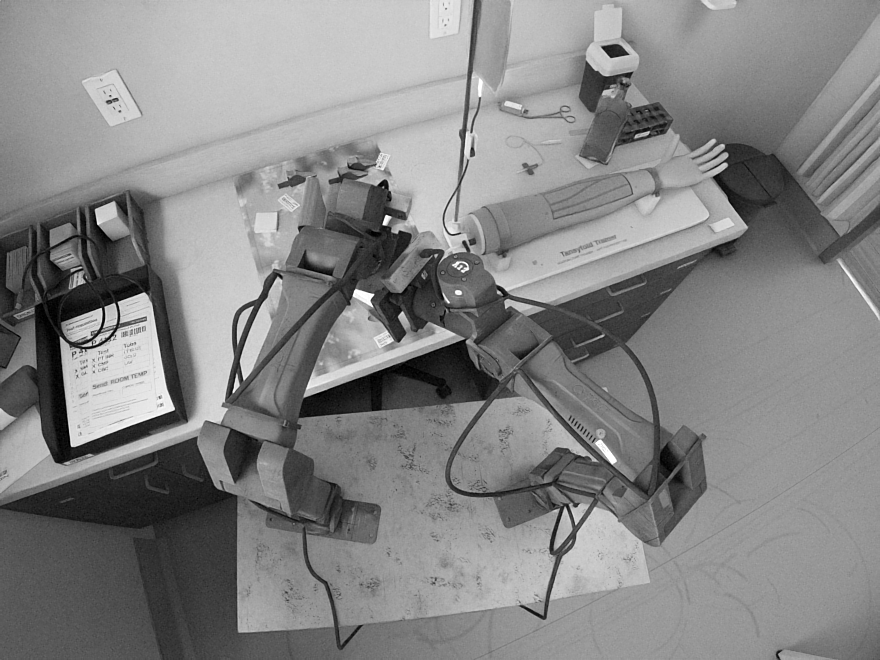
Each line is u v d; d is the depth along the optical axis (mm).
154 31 795
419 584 818
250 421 457
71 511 1103
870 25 1574
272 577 811
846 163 1741
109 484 1036
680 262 1252
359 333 979
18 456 840
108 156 967
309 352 500
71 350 930
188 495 1346
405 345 973
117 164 994
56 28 710
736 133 1935
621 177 1017
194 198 1107
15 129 819
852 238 1978
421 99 1166
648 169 1044
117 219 1002
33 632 866
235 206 1100
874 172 1628
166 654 1320
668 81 1481
